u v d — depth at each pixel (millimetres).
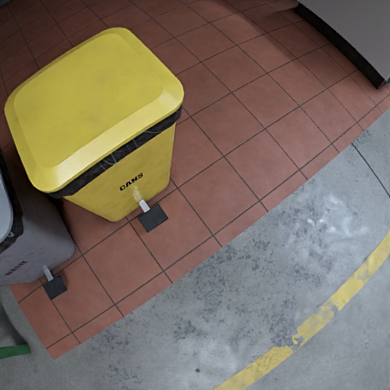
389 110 1207
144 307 964
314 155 1120
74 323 937
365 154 1133
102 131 522
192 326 952
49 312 941
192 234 1031
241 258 1014
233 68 1216
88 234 1021
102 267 993
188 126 1135
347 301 976
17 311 931
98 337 929
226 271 1002
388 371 891
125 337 934
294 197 1074
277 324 957
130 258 1005
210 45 1249
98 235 1021
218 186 1077
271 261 1013
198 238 1028
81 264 993
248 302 976
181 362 917
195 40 1256
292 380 898
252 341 941
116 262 1000
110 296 969
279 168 1101
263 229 1041
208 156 1105
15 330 909
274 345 937
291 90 1197
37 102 539
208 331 948
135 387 884
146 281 987
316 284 994
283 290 988
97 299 964
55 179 506
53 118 529
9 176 578
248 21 1309
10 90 1184
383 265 1012
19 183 673
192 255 1013
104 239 1018
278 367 914
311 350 930
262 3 1364
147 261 1004
